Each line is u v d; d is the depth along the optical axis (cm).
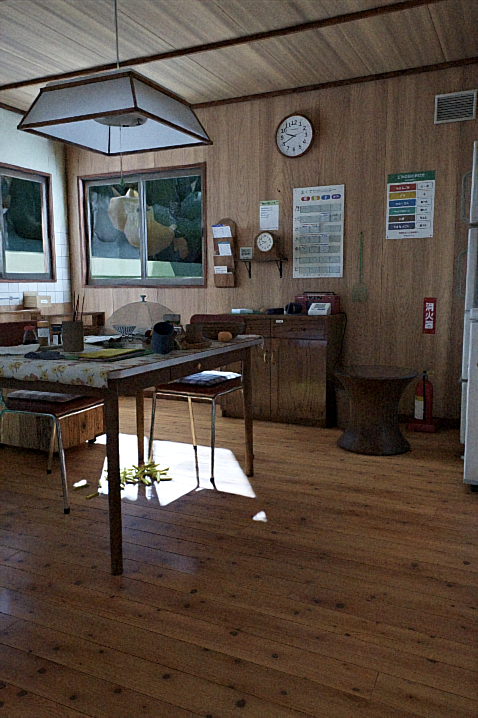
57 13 293.2
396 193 385.1
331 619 168.9
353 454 327.8
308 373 385.8
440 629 164.3
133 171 471.7
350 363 412.4
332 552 210.1
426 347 388.5
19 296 463.0
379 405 328.3
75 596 182.3
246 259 421.7
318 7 287.8
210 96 421.5
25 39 324.1
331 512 246.1
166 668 148.3
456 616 170.6
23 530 230.9
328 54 346.3
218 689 140.7
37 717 132.7
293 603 177.2
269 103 415.9
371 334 403.4
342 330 409.9
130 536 224.3
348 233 402.1
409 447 335.8
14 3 283.3
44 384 201.1
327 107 398.4
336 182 401.6
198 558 206.1
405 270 388.5
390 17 299.7
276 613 172.0
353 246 401.7
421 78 370.7
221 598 180.2
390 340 398.3
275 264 428.3
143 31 313.4
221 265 443.4
